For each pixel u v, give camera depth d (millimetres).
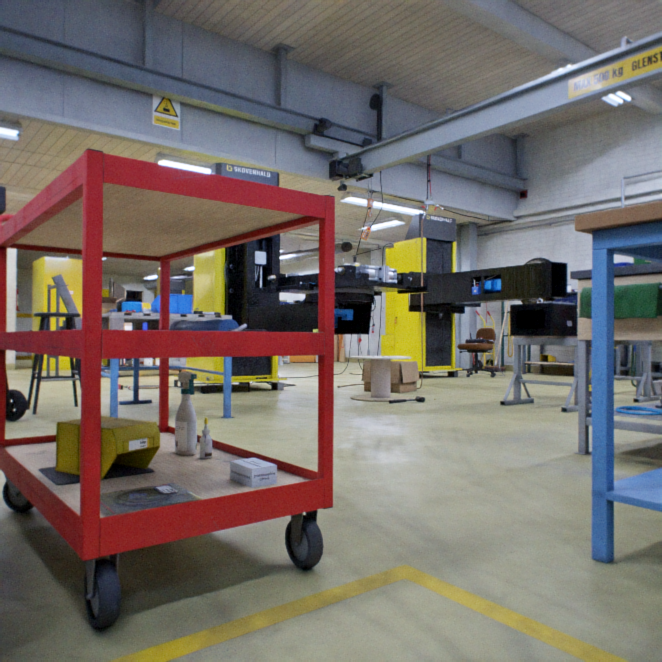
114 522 1102
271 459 1641
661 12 6144
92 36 5785
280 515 1329
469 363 10264
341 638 1092
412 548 1563
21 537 1631
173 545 1575
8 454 1684
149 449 1581
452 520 1806
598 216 1457
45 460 1704
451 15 6224
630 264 2797
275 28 6506
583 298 2769
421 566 1440
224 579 1356
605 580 1363
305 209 1375
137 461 1605
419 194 8620
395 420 3999
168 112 6258
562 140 9454
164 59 6237
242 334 1271
